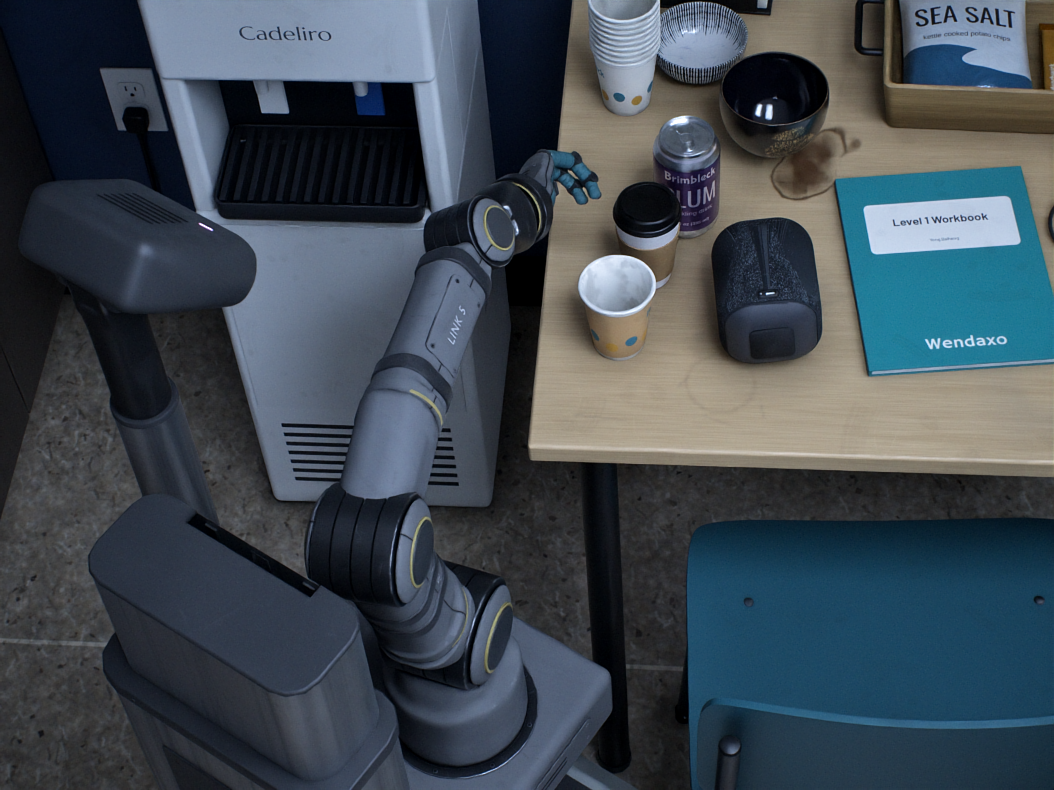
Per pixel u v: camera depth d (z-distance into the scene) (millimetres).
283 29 2121
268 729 1495
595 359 2016
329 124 2391
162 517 1522
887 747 1735
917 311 2017
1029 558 2181
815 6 2299
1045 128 2150
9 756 2625
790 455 1935
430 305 1695
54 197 1439
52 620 2744
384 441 1607
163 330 3036
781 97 2174
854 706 2094
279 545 2795
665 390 1988
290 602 1471
